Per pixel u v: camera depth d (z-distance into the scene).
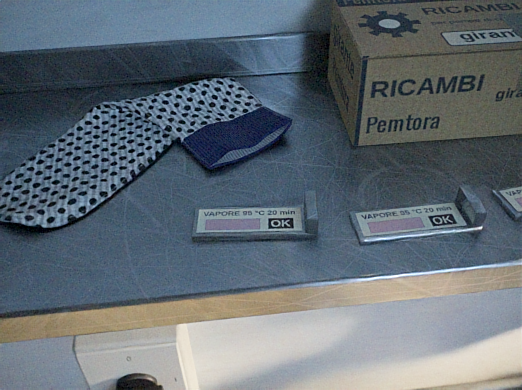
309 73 0.471
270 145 0.392
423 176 0.363
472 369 0.858
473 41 0.357
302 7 0.442
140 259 0.311
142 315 0.296
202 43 0.444
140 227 0.331
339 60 0.410
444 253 0.311
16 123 0.419
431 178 0.361
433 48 0.350
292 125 0.411
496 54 0.351
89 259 0.311
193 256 0.312
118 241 0.322
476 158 0.377
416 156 0.380
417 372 0.844
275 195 0.351
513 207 0.333
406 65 0.350
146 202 0.348
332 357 0.787
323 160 0.378
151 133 0.397
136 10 0.428
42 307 0.286
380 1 0.409
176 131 0.393
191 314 0.300
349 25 0.378
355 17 0.388
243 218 0.329
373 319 0.738
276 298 0.300
